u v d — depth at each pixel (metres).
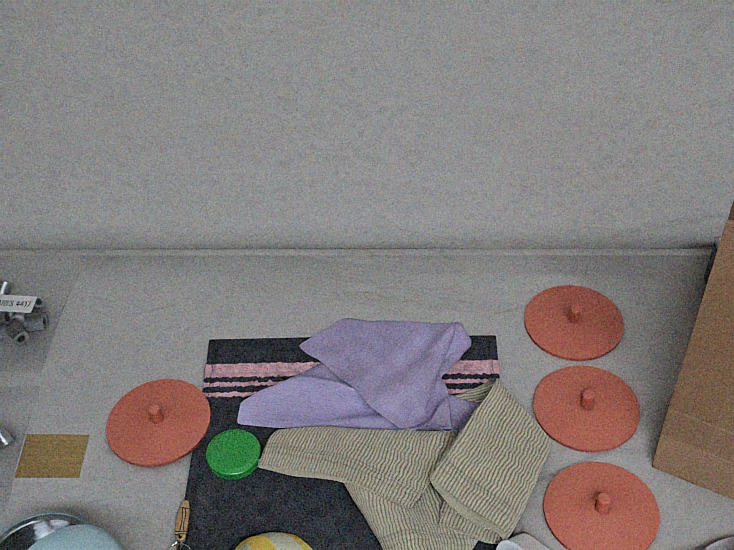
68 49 1.006
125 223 1.169
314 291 1.127
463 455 0.920
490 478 0.916
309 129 1.066
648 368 1.041
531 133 1.060
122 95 1.043
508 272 1.137
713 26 0.965
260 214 1.152
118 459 0.988
